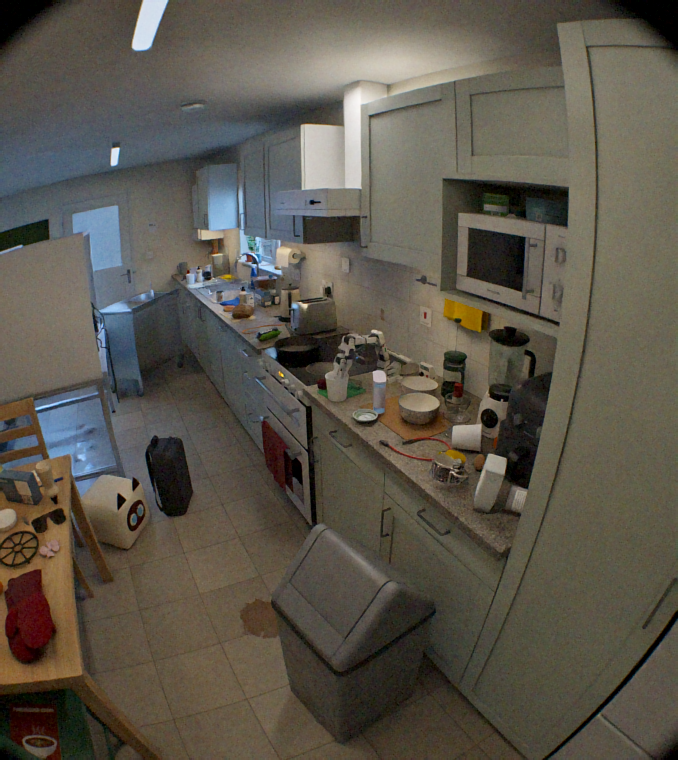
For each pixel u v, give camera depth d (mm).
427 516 1401
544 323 1076
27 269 1903
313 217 2349
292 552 2300
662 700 543
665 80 411
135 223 4716
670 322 588
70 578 1105
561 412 858
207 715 1374
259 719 1383
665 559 646
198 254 5273
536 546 991
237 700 1460
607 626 787
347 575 1119
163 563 2172
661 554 656
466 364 1916
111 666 1518
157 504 2468
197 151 4065
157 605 1899
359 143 1920
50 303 2049
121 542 2185
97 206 4384
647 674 595
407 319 2230
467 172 1232
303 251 3123
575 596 881
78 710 918
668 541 640
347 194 1760
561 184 875
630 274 642
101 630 1697
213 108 2195
